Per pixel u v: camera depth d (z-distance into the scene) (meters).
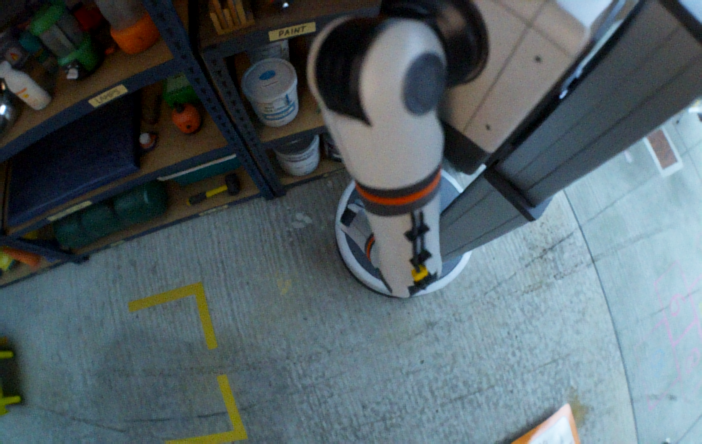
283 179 1.324
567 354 1.229
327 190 1.422
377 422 1.143
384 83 0.197
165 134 0.909
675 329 1.252
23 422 0.978
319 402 1.162
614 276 1.342
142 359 1.167
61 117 0.517
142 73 0.533
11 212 0.767
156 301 1.247
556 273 1.342
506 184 0.453
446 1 0.206
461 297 1.303
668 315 1.278
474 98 0.289
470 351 1.236
